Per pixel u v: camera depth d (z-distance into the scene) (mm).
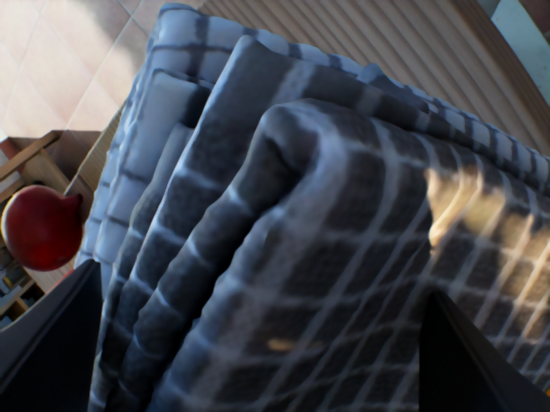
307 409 93
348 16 202
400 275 89
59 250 378
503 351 118
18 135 2230
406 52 199
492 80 185
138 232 94
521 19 697
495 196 94
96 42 1568
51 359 73
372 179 61
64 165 2135
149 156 100
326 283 67
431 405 90
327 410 99
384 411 109
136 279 87
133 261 95
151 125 97
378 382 105
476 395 73
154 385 79
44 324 72
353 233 64
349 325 83
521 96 183
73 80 1750
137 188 102
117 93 1663
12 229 363
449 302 95
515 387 68
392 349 104
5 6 1715
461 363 81
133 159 100
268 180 64
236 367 69
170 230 83
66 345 79
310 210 59
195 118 98
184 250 72
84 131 1898
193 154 79
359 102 78
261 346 69
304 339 73
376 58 207
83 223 430
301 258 62
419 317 103
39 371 68
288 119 60
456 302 105
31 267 378
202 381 70
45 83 1858
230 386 71
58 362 75
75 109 1848
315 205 59
